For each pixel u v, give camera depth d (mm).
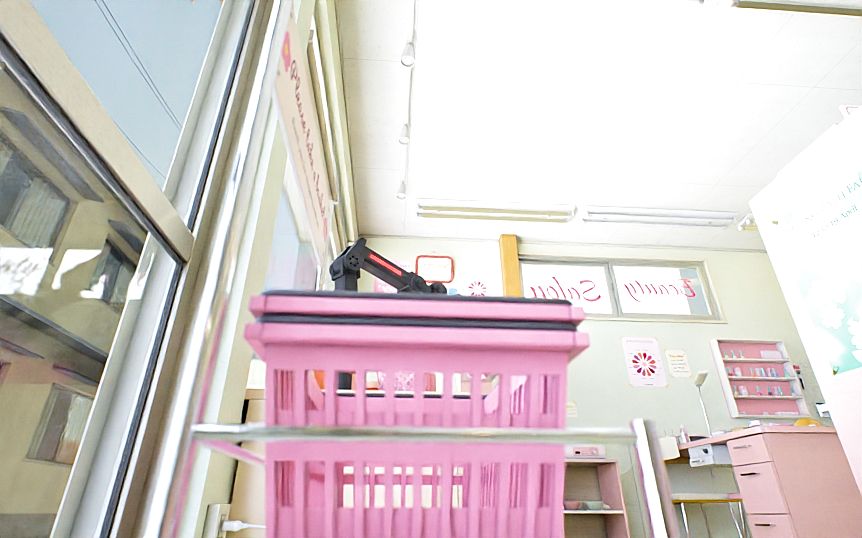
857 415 1221
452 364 358
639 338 3861
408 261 4042
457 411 670
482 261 4096
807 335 1377
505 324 362
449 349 362
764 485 2366
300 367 350
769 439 2384
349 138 3033
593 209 3748
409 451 335
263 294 364
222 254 339
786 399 3685
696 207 3757
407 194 3612
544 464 375
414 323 358
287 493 374
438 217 3762
